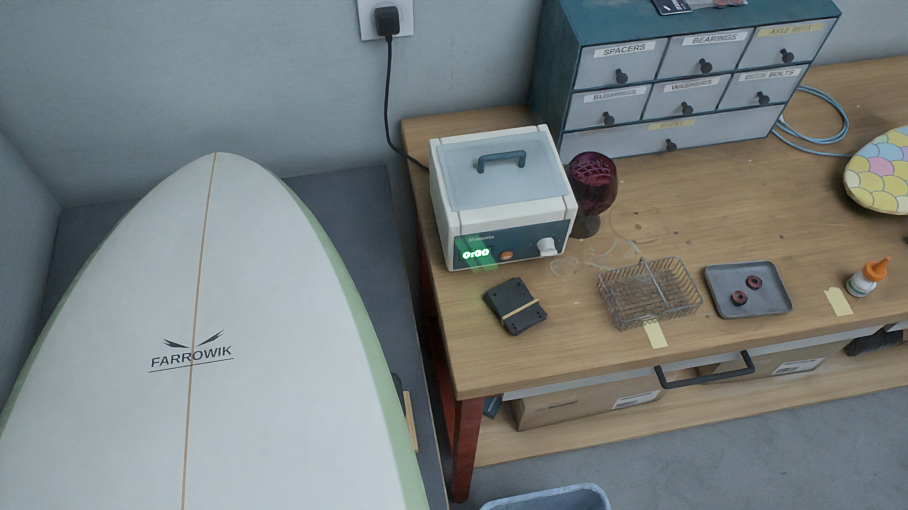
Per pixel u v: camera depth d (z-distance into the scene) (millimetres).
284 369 792
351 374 789
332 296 866
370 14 974
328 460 722
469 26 1037
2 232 997
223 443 734
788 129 1156
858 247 1013
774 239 1021
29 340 1027
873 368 1595
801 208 1056
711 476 1691
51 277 1092
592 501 1331
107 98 1022
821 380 1577
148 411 759
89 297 871
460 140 957
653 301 957
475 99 1172
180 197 1013
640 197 1067
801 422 1773
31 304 1048
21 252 1042
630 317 942
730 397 1552
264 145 1170
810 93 1209
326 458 723
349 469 716
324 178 1217
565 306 952
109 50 953
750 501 1656
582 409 1466
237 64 1015
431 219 1040
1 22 886
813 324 937
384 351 1019
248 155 1184
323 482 707
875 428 1764
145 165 1157
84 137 1079
